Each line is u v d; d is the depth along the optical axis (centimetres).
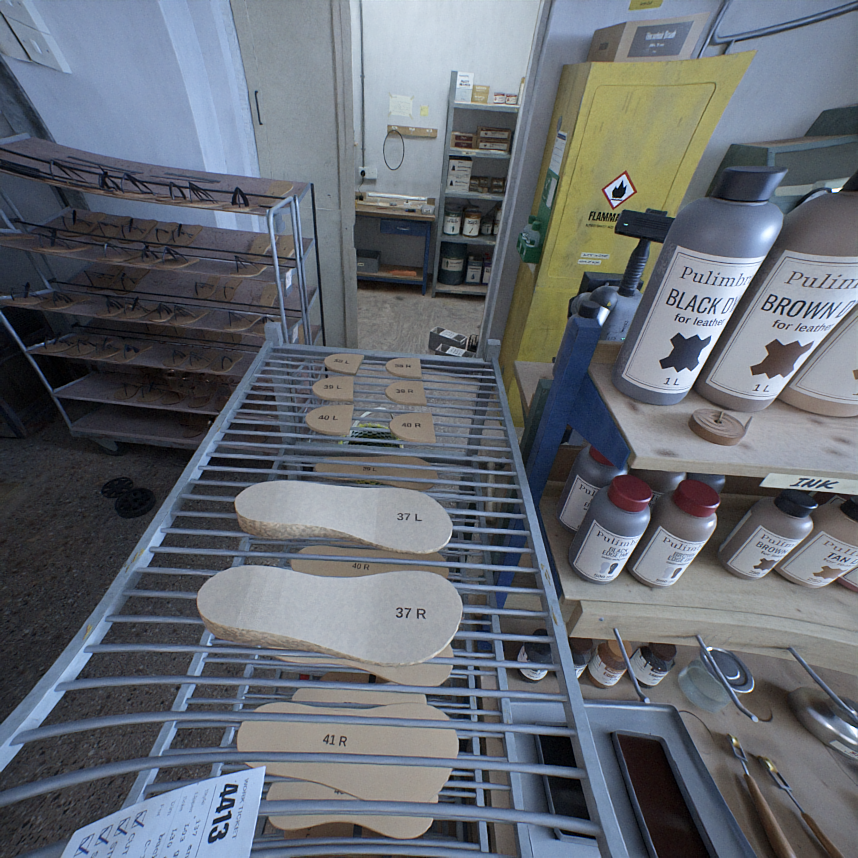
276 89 250.9
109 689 168.3
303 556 48.4
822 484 46.0
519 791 54.6
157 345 233.1
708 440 48.5
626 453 47.0
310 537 50.2
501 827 76.7
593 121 199.7
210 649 40.3
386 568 76.4
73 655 39.2
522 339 265.3
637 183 214.2
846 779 90.5
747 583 66.6
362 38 389.3
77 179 194.1
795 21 227.3
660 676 90.7
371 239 490.5
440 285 483.8
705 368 54.1
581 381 60.1
